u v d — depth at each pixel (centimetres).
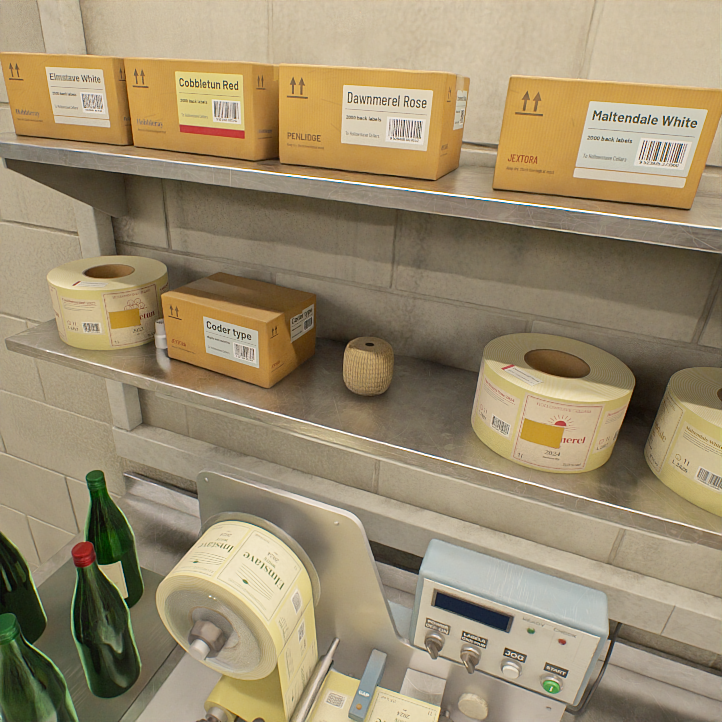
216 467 114.4
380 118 58.7
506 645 72.7
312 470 111.5
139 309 87.4
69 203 105.6
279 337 78.1
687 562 88.9
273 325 75.9
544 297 79.5
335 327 95.0
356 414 74.6
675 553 89.0
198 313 79.5
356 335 94.1
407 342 91.0
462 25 68.8
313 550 79.5
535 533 97.6
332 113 60.3
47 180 83.6
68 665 94.0
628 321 76.5
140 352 87.5
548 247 76.3
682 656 97.1
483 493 98.2
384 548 113.4
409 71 55.9
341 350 92.4
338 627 85.1
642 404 80.7
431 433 71.5
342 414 74.4
